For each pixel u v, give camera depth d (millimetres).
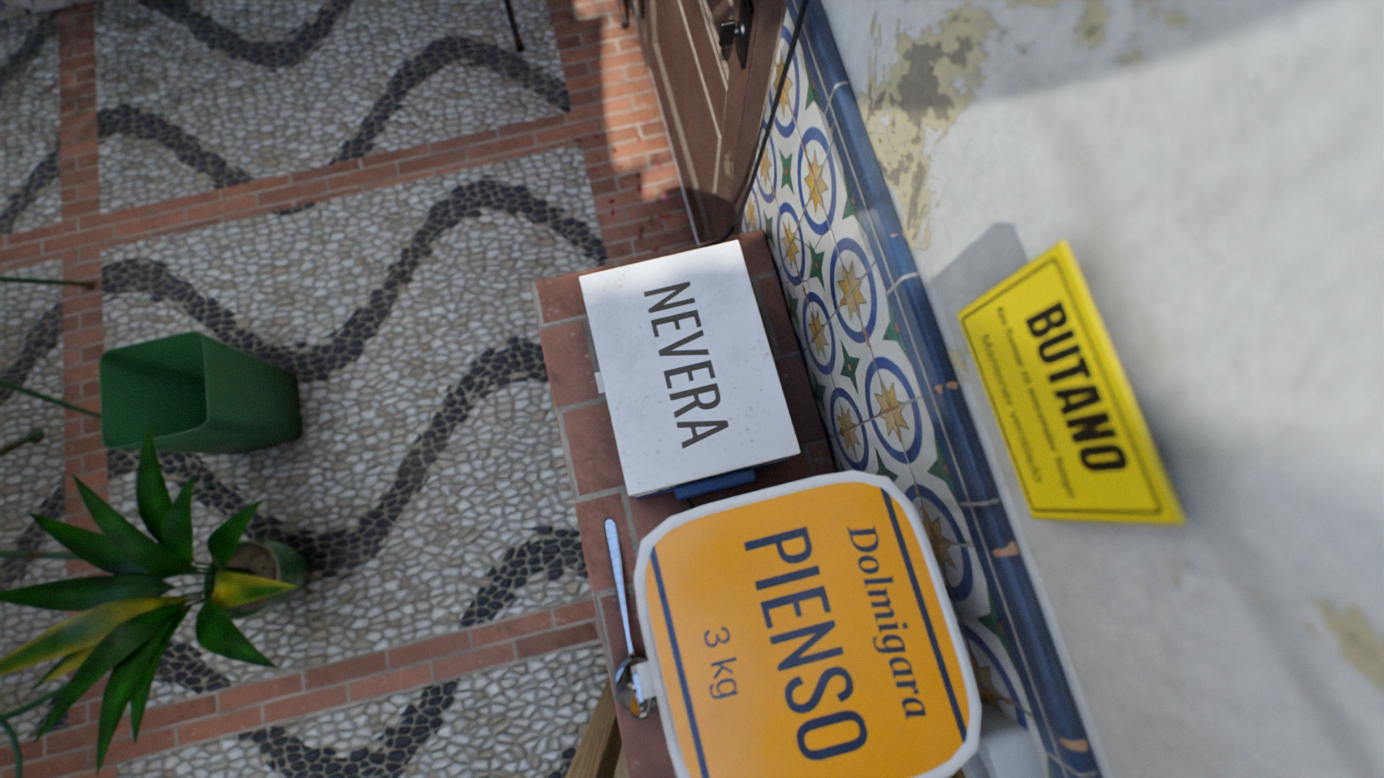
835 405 691
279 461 1513
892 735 402
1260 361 206
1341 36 163
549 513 1474
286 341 1584
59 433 1537
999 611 407
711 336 644
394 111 1736
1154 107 222
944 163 366
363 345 1578
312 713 1381
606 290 657
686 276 660
